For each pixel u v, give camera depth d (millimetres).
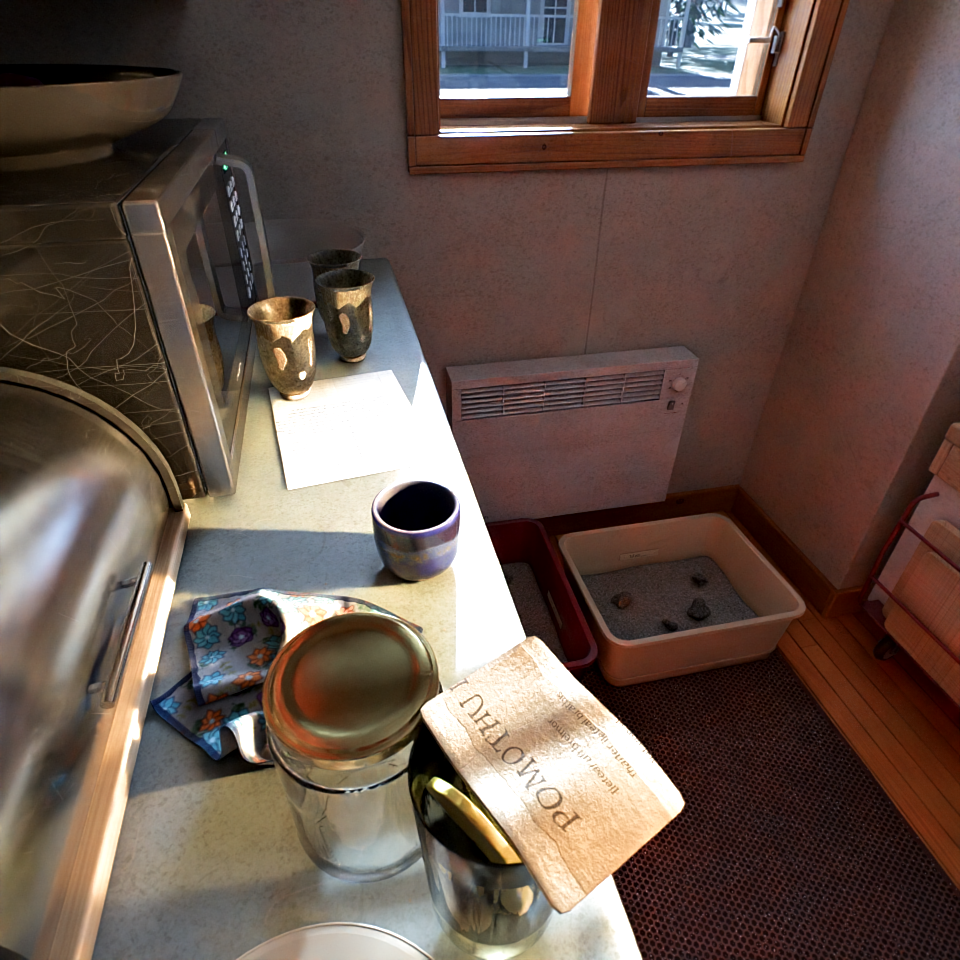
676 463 1820
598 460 1632
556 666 305
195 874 361
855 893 1097
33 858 304
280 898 352
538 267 1388
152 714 444
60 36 995
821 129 1349
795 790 1244
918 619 1288
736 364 1661
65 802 337
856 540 1491
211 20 1024
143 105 577
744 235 1452
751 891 1094
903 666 1499
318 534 601
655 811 254
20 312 490
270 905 349
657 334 1555
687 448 1795
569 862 237
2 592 358
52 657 362
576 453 1603
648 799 257
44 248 469
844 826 1189
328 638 324
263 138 1135
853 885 1108
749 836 1172
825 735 1341
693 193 1368
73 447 476
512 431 1520
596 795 255
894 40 1242
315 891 355
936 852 1161
